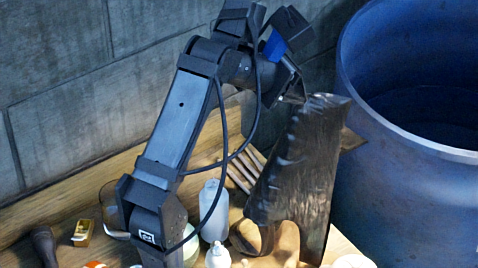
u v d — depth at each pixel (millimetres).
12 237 1828
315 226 1725
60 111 1783
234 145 2046
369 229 2015
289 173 1638
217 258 1713
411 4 2136
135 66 1832
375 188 1924
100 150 1916
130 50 1798
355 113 1875
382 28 2142
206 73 1317
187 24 1850
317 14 2077
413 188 1841
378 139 1836
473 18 2174
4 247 1831
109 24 1732
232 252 1826
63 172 1895
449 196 1819
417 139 1753
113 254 1828
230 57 1345
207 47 1336
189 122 1323
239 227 1852
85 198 1889
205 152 2030
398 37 2202
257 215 1683
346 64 2070
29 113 1738
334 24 2136
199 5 1839
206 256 1728
